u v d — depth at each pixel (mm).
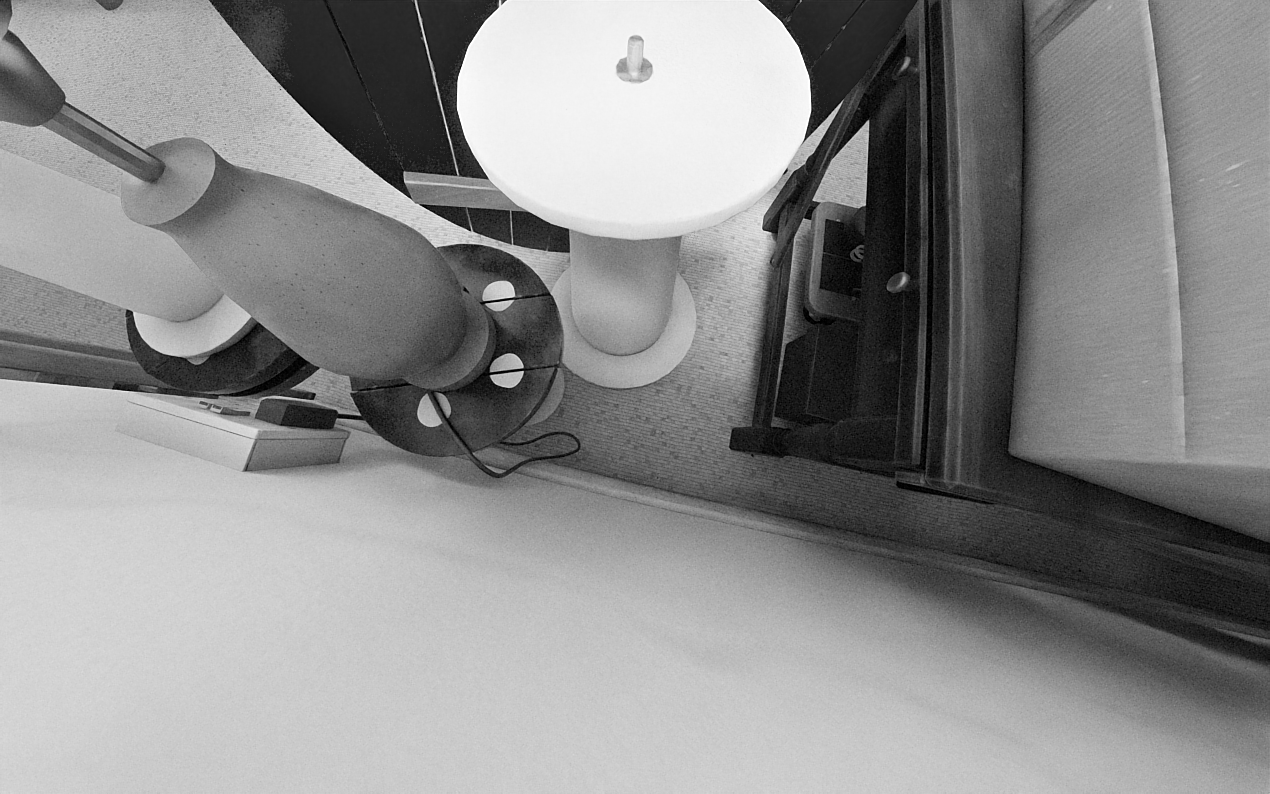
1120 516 171
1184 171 134
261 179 126
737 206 180
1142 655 241
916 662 164
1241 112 120
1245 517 142
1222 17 131
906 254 246
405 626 111
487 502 291
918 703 129
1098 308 154
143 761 54
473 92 190
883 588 292
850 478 579
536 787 70
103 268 212
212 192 108
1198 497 140
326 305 154
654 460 587
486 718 84
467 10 240
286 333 160
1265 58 117
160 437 210
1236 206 117
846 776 89
